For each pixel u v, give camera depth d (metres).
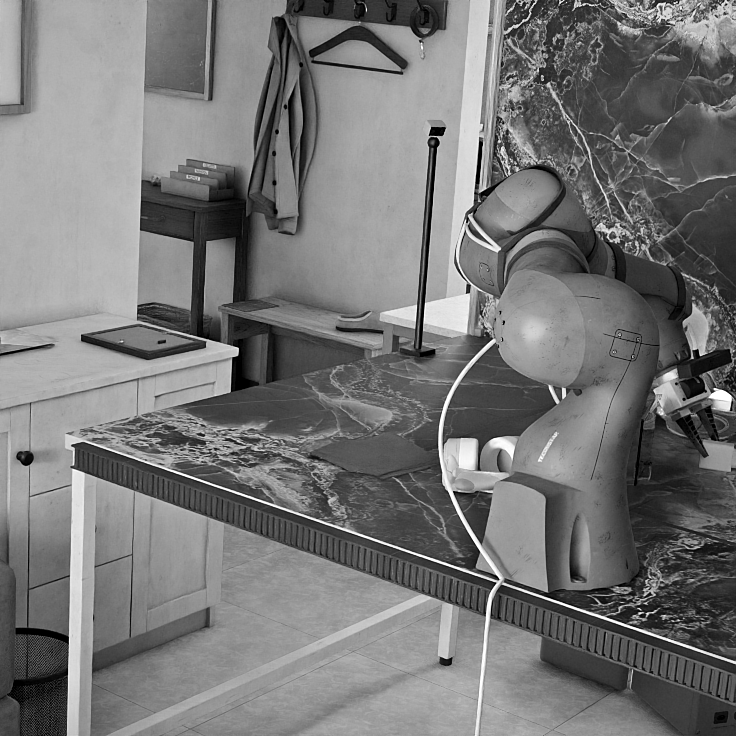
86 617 3.000
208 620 4.211
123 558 3.866
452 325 4.651
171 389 3.875
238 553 4.740
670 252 3.549
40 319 4.143
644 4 3.492
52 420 3.586
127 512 3.843
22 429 3.520
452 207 5.538
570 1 3.602
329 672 4.001
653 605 2.312
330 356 5.984
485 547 2.377
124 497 3.824
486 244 2.597
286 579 4.570
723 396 3.146
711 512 2.730
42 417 3.560
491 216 2.690
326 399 3.252
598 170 3.628
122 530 3.842
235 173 6.128
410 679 3.993
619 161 3.591
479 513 2.645
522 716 3.838
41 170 4.041
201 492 2.682
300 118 5.778
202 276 5.948
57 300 4.175
